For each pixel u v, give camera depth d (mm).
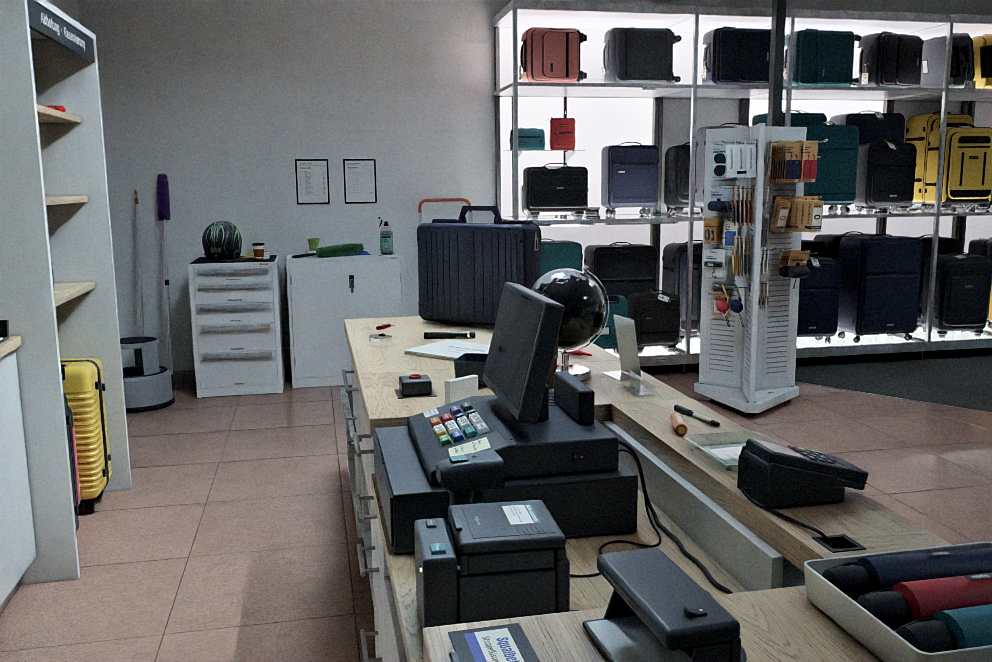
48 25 3144
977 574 961
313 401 5791
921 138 7052
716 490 1449
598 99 6708
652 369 6675
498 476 1346
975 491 4014
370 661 2100
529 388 1497
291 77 6249
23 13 2878
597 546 1483
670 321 6422
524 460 1500
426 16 6372
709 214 5569
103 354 4020
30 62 2905
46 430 3097
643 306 6369
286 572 3244
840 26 6573
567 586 1171
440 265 3019
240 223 6335
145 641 2762
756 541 1299
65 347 3982
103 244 3946
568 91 6272
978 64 6649
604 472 1536
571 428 1587
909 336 6855
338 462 4519
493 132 6604
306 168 6364
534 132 6461
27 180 2958
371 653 2679
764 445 1345
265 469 4418
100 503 3967
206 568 3284
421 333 2884
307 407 5637
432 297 3056
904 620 922
